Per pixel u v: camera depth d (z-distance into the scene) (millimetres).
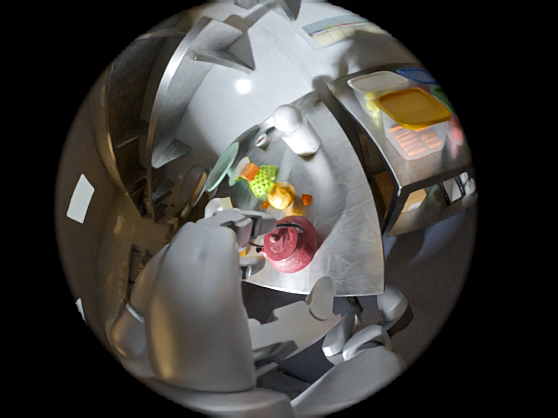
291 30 127
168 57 157
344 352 143
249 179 387
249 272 137
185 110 470
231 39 152
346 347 155
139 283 60
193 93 380
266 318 1075
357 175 214
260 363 763
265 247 235
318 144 303
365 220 178
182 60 114
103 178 818
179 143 664
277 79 356
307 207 278
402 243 553
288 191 280
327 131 315
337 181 245
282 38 171
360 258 162
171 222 1941
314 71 292
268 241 235
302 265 197
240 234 91
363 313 548
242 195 513
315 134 286
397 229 510
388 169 178
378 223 159
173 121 421
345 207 215
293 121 241
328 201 246
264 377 448
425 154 95
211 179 612
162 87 163
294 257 197
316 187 280
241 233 91
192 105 456
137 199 1199
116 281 1007
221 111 511
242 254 335
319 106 390
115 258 1166
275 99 448
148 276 68
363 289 136
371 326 166
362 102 241
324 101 411
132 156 606
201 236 52
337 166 257
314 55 221
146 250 1637
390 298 195
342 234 201
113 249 1180
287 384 336
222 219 85
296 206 301
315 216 255
